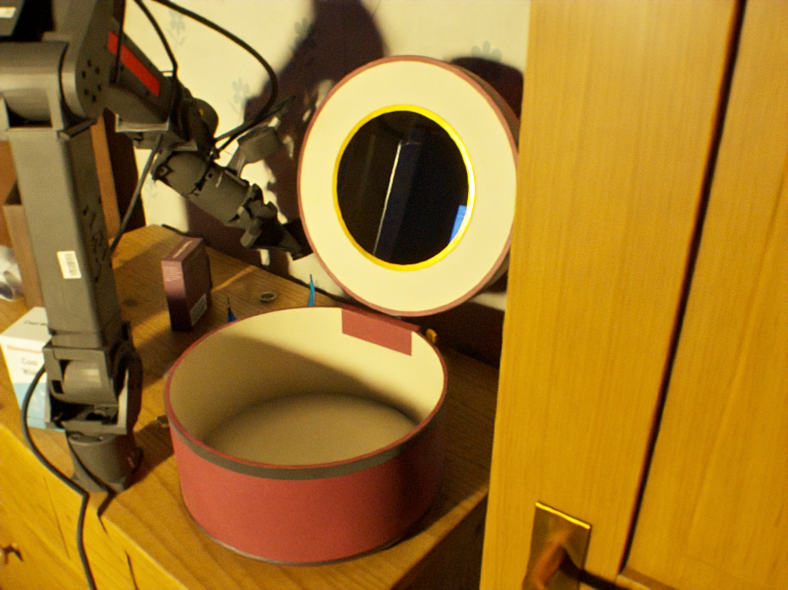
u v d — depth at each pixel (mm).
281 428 765
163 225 1288
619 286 422
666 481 467
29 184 580
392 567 615
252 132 904
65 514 784
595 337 444
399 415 785
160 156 872
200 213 1200
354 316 761
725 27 336
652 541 492
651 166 384
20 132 555
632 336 429
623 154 390
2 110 549
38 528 887
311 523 581
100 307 633
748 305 392
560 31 384
